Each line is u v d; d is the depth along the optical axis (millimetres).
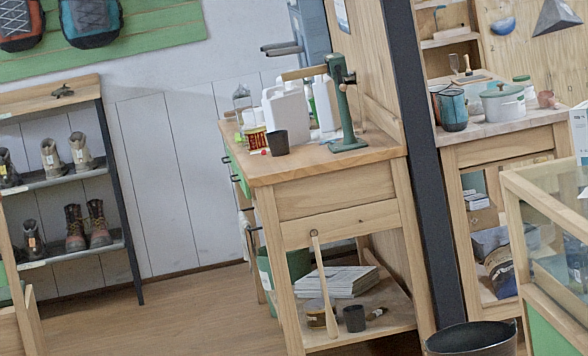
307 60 7153
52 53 7601
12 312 6058
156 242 7861
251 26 7714
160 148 7774
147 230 7844
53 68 7616
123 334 7050
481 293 5873
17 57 7584
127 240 7421
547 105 5746
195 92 7742
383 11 5473
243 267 7836
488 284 5971
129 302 7588
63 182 7336
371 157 5567
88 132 7716
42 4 7550
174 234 7864
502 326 5457
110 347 6884
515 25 7779
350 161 5561
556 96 7874
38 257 7427
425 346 5334
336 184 5601
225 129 6699
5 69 7588
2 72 7589
